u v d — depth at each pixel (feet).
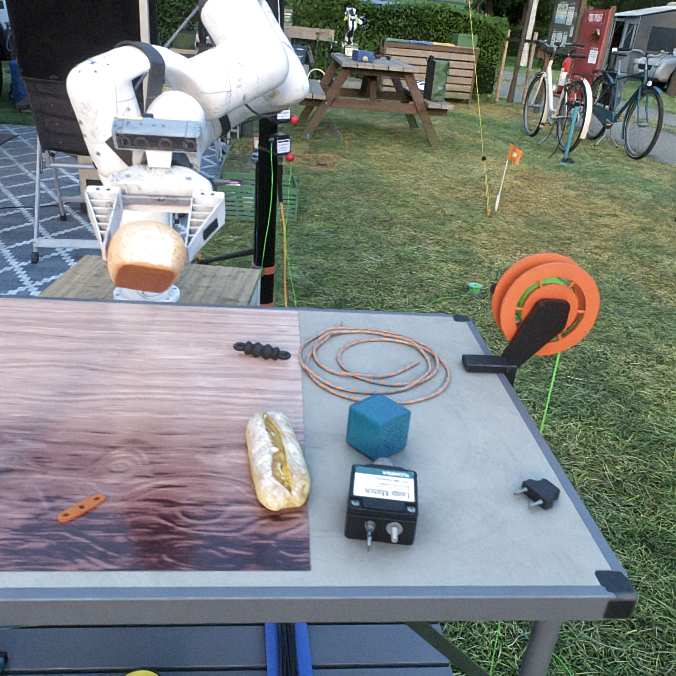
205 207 2.267
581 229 14.089
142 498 1.876
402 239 12.348
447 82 34.340
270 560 1.705
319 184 15.694
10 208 12.090
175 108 2.608
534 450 2.261
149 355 2.634
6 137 17.637
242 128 20.614
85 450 2.052
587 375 7.923
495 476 2.111
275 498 1.837
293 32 33.766
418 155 20.524
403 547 1.791
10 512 1.784
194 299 4.307
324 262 10.872
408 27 35.087
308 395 2.464
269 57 3.074
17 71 21.376
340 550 1.761
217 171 16.197
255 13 3.054
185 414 2.277
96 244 9.958
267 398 2.416
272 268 7.502
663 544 5.334
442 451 2.211
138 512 1.824
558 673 4.232
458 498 1.997
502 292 2.836
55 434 2.113
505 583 1.705
